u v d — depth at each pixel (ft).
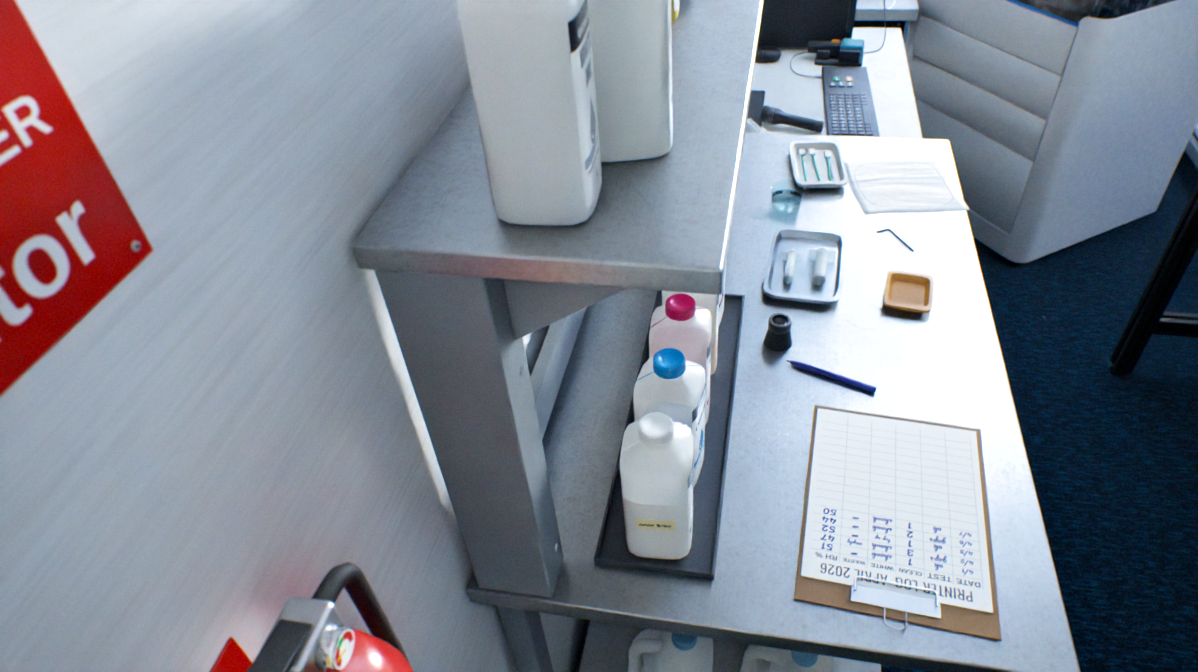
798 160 5.503
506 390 2.340
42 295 1.215
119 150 1.345
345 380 2.148
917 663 2.890
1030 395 7.664
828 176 5.322
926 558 3.142
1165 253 6.936
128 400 1.408
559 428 3.798
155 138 1.421
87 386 1.319
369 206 2.200
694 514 3.371
